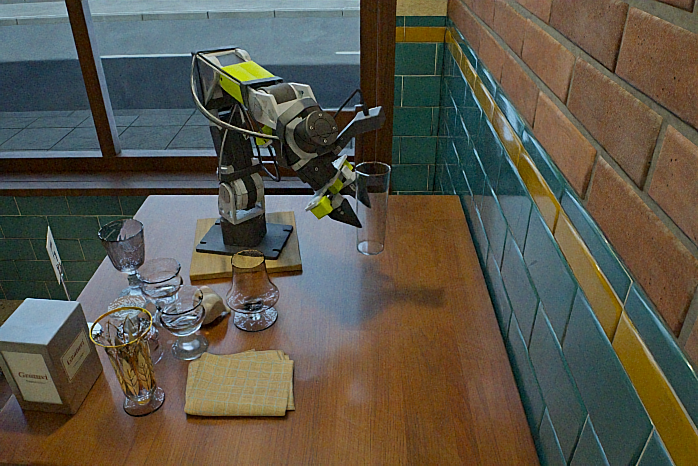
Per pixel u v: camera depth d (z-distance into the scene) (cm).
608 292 54.7
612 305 53.7
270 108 86.4
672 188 43.2
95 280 110.3
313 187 93.3
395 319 99.3
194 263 112.5
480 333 95.8
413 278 109.8
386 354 91.7
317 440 77.2
